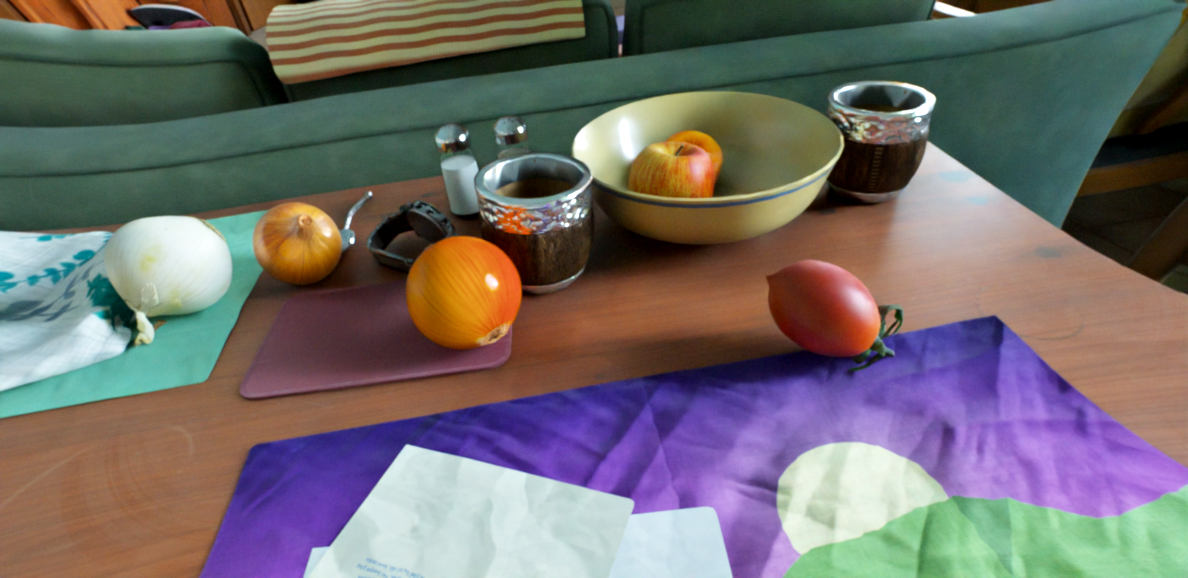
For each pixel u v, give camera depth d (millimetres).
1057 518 303
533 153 496
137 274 457
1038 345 400
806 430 361
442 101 767
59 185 719
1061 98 842
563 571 303
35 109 847
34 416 433
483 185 451
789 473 338
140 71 834
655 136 625
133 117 860
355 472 365
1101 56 818
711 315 455
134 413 424
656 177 498
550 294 494
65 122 857
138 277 458
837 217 550
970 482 322
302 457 378
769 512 320
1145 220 1819
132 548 338
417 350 448
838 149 487
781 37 856
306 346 463
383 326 474
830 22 933
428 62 877
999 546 293
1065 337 403
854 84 562
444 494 346
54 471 390
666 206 452
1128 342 396
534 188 509
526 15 844
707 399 387
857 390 382
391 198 661
